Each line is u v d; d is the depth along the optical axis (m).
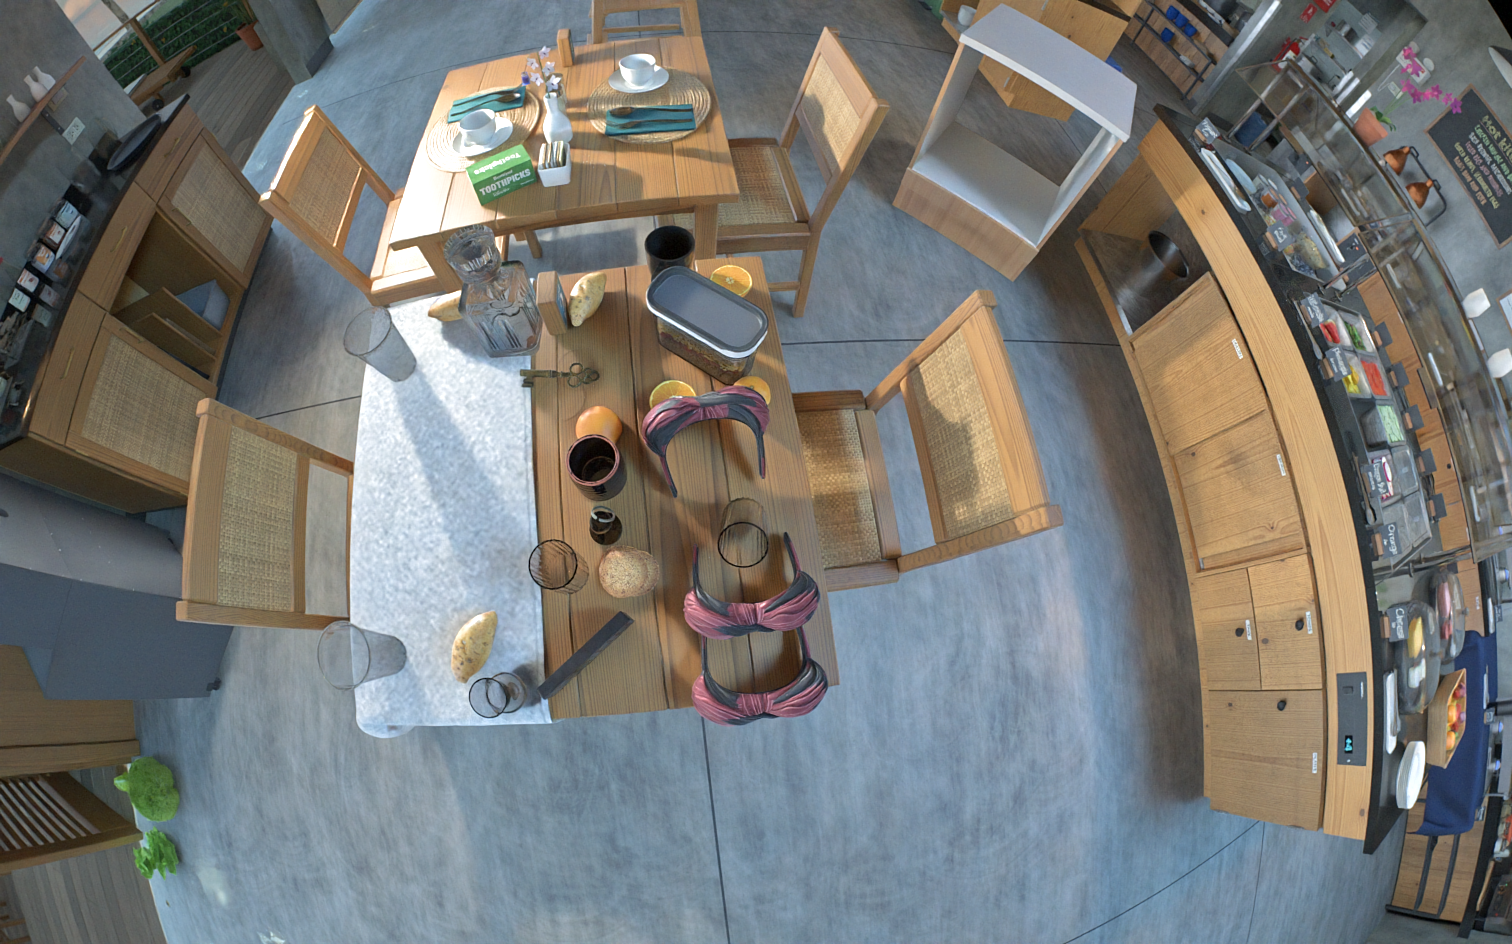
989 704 1.402
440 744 1.338
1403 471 0.751
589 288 0.821
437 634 0.711
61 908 0.825
